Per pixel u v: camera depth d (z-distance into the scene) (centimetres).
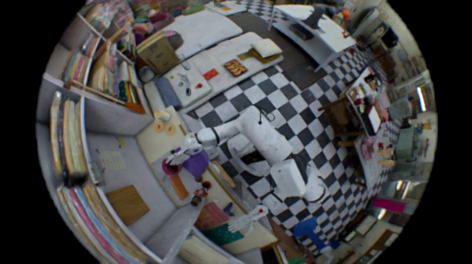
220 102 170.7
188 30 187.7
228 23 189.1
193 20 194.8
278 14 210.1
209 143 58.5
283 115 167.5
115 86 45.8
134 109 59.1
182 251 35.0
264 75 177.2
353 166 143.3
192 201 50.2
